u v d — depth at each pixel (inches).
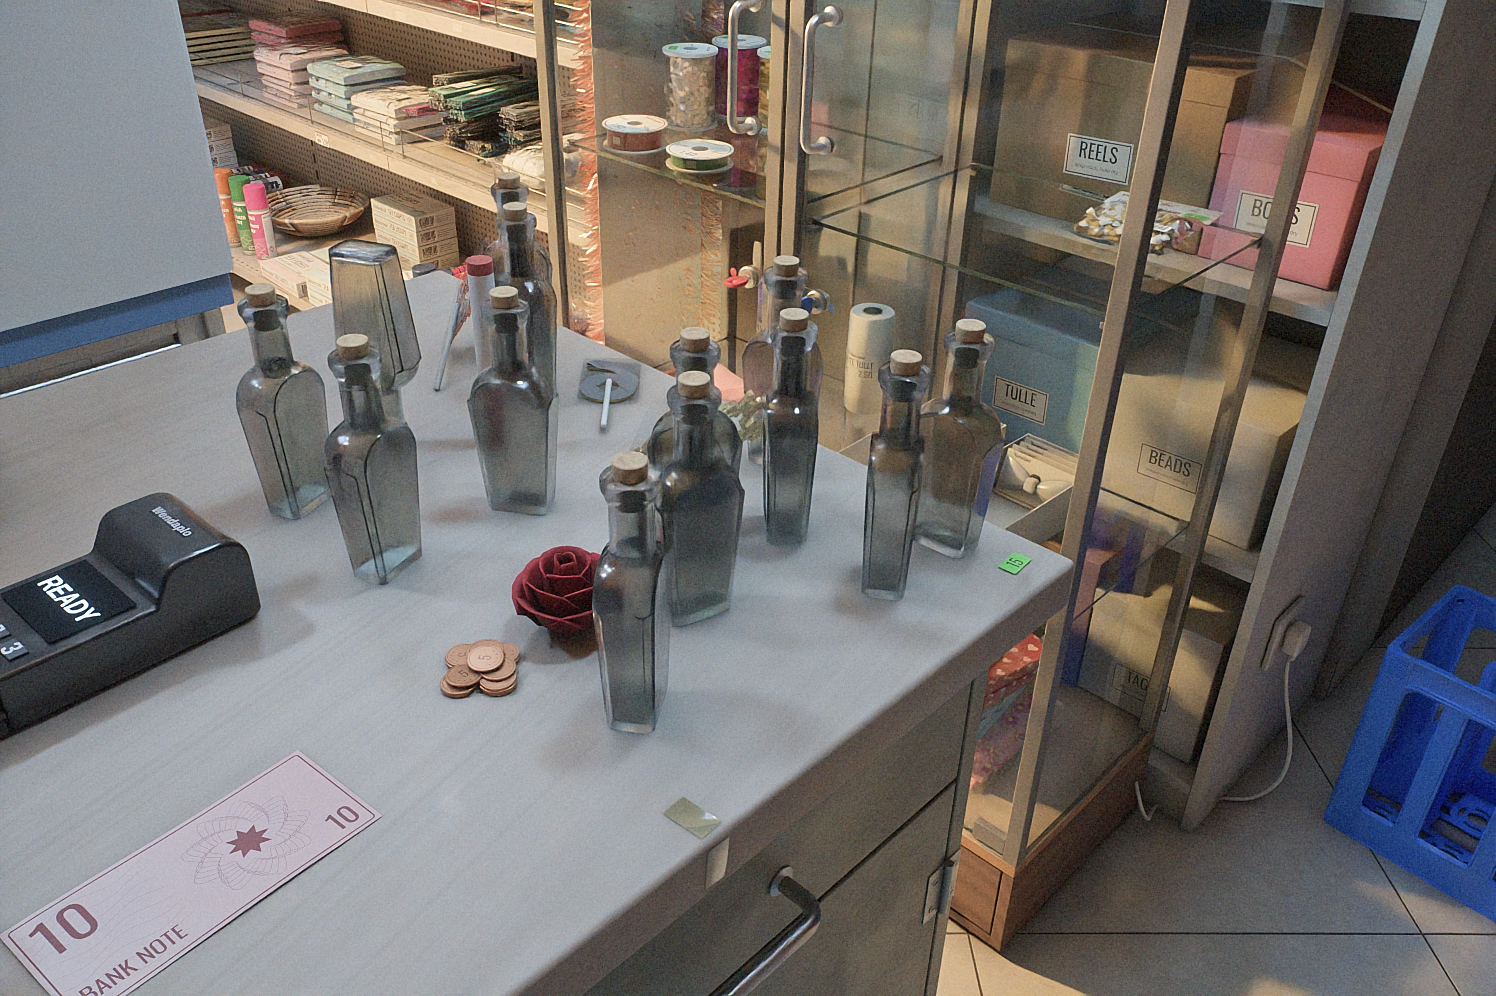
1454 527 90.84
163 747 23.61
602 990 23.33
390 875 21.04
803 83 48.33
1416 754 69.44
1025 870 59.78
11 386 40.80
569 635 26.75
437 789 22.77
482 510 31.04
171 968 19.41
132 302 41.82
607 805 22.50
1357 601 75.39
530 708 24.71
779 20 49.49
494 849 21.56
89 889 20.65
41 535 29.73
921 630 27.13
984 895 60.95
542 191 96.41
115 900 20.47
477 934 20.03
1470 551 94.54
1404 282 57.22
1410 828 66.46
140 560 25.57
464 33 89.74
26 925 20.02
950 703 30.29
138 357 43.10
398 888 20.81
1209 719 68.84
